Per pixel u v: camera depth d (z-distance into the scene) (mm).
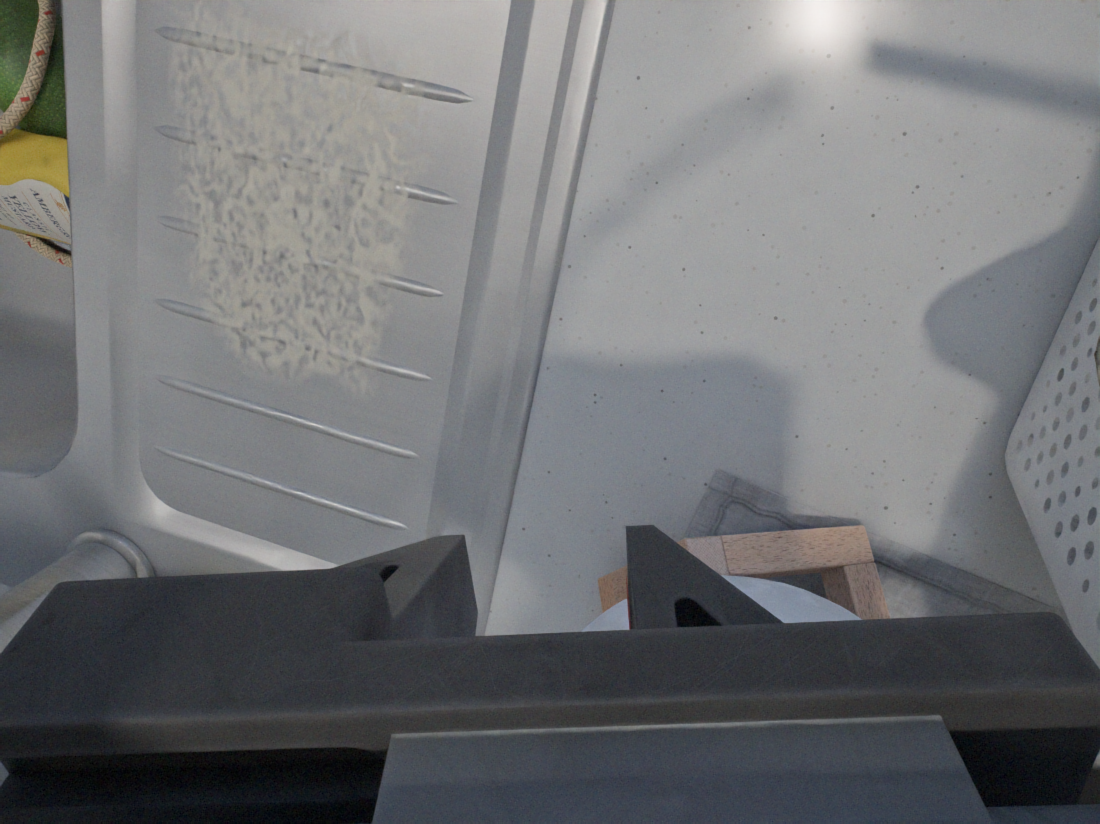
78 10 348
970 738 57
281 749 65
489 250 336
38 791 66
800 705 56
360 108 337
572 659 60
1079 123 269
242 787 65
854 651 58
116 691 61
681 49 293
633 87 301
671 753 55
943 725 55
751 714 56
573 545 376
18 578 484
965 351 302
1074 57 263
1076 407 251
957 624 60
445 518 388
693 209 311
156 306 398
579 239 326
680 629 62
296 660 62
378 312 364
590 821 51
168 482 435
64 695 61
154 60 353
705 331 325
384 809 53
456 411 368
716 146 301
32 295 623
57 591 72
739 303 318
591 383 346
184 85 354
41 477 450
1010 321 295
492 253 336
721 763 54
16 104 486
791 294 312
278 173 356
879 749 54
